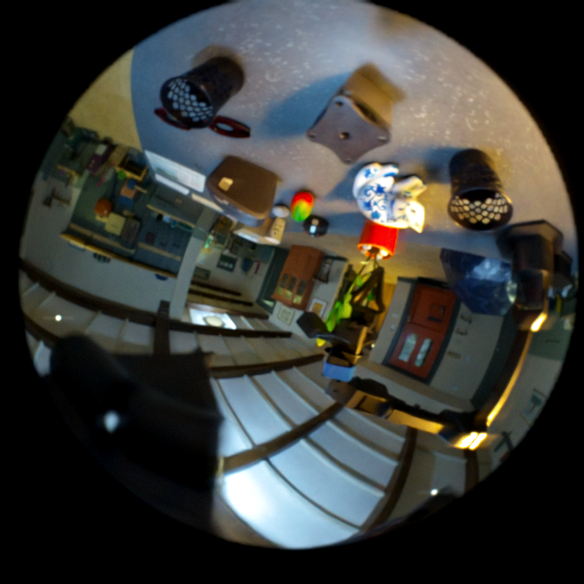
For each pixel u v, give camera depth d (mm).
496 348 1379
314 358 3332
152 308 2195
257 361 2656
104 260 1310
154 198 1617
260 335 3755
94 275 1267
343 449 1055
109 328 1182
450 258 1081
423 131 116
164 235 2164
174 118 116
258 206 358
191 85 91
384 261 3088
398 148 167
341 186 332
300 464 799
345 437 1264
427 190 214
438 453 621
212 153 320
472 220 196
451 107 58
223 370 1792
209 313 3873
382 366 3180
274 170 352
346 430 1401
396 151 175
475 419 88
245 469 605
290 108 161
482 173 101
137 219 1737
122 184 1343
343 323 177
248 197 347
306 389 2252
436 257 1800
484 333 1790
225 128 223
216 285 6681
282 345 3823
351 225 517
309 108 155
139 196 1651
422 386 2259
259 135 237
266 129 217
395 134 146
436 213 254
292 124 195
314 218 545
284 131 215
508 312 1344
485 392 1054
